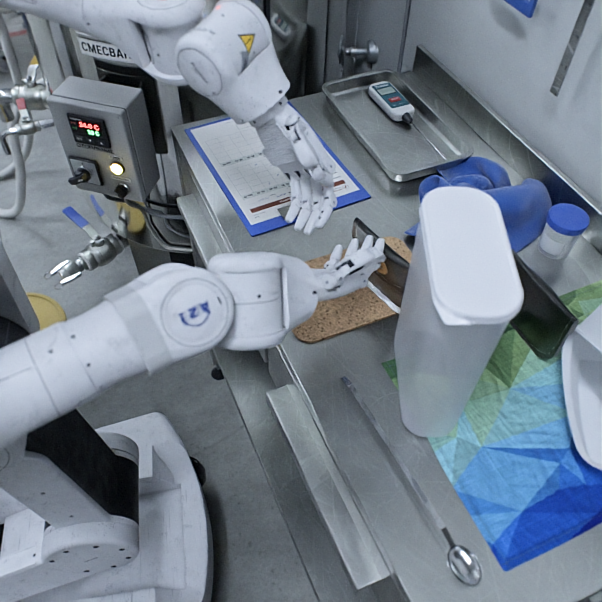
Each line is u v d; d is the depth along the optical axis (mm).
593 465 699
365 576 740
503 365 842
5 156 2559
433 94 1268
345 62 1735
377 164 1120
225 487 1656
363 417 790
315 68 1331
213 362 1805
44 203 2375
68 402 545
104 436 1066
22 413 523
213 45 637
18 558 1005
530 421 787
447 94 1232
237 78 663
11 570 999
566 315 770
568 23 968
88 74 1230
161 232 1540
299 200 801
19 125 1503
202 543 1249
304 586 1498
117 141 1170
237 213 1030
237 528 1586
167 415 1793
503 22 1102
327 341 867
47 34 1220
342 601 1275
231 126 1186
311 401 805
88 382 545
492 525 702
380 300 910
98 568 1045
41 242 2241
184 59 663
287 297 639
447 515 710
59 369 532
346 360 846
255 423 1536
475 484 733
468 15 1184
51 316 1713
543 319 808
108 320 551
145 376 1878
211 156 1126
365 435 774
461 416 791
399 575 668
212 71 655
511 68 1119
